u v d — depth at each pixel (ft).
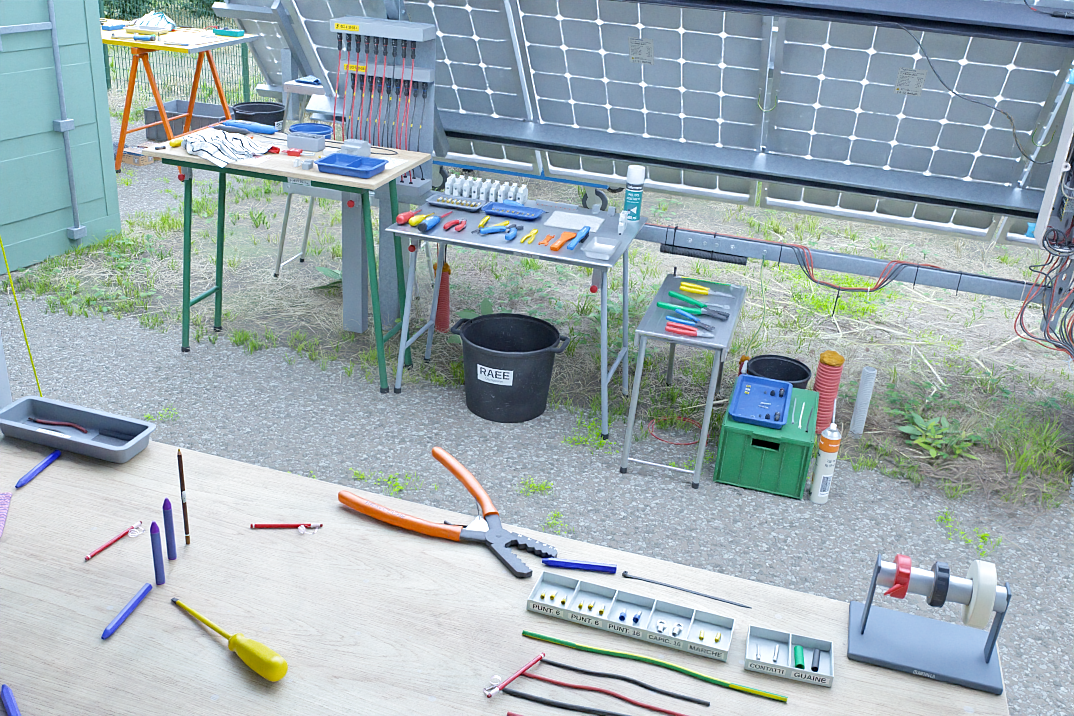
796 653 4.740
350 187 11.345
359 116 13.085
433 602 4.973
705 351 14.118
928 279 11.818
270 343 13.783
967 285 11.712
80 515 5.424
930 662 4.748
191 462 5.988
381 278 14.150
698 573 5.334
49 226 15.874
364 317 14.273
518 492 10.763
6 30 14.227
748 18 11.941
